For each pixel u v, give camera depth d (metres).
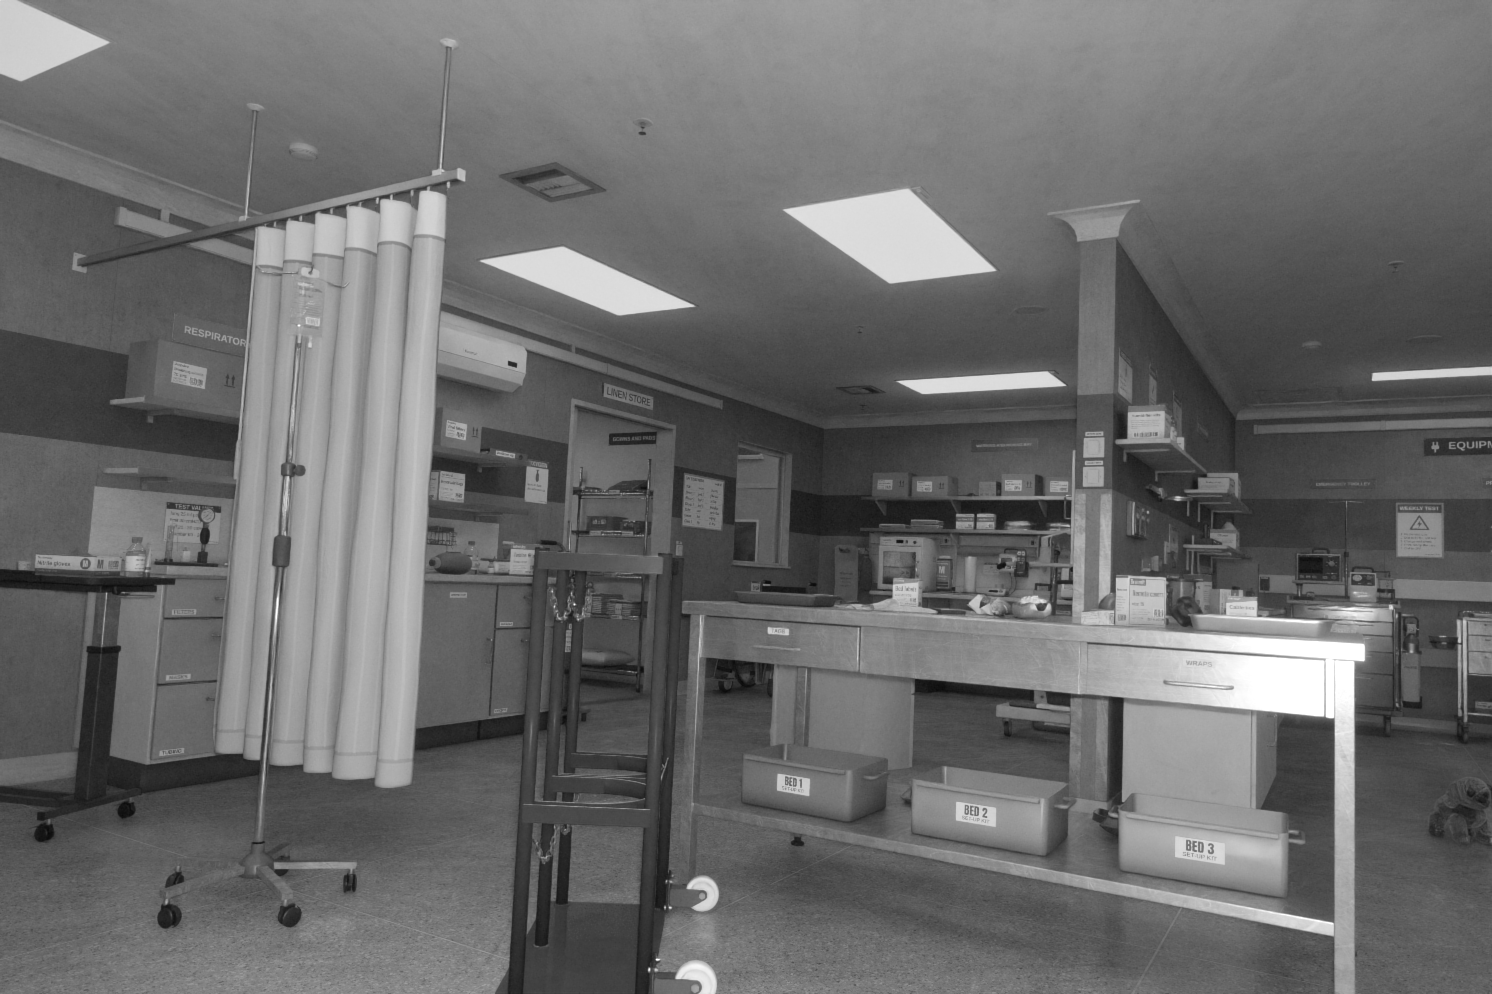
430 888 2.996
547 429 6.771
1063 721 6.319
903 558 9.638
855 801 2.935
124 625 4.132
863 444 10.062
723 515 8.660
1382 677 7.408
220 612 4.203
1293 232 4.509
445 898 2.913
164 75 3.504
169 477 4.391
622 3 2.929
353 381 3.228
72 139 4.093
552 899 2.947
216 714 3.461
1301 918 2.235
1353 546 8.183
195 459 4.713
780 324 6.569
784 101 3.487
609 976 2.396
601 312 6.471
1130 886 2.420
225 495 4.838
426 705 5.137
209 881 2.691
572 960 2.484
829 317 6.338
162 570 4.009
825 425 10.282
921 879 3.313
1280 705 2.283
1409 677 7.371
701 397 8.297
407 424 3.054
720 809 3.019
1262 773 4.235
